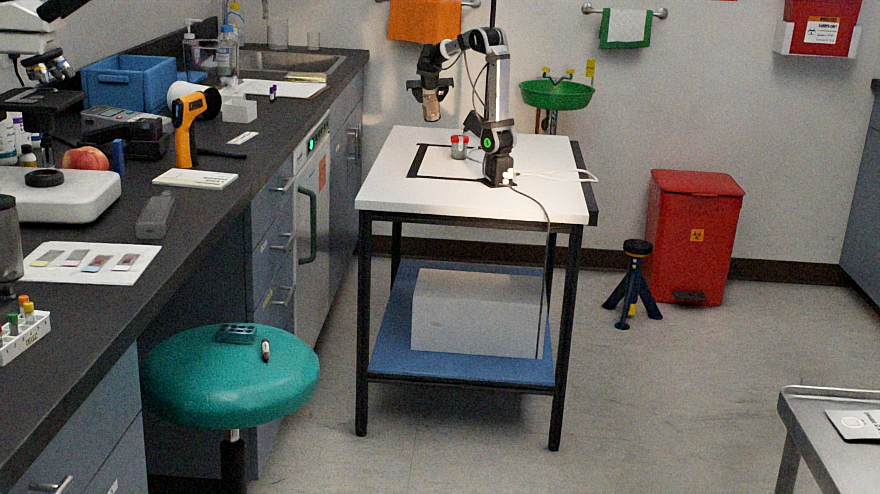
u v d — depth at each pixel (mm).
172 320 2177
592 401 2994
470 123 3173
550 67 3798
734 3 3671
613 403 2989
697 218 3641
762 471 2661
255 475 2321
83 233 1627
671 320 3625
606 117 3859
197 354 1803
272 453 2626
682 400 3029
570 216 2437
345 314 3530
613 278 4013
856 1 3530
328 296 3255
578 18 3723
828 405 1268
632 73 3789
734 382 3165
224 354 1805
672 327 3564
